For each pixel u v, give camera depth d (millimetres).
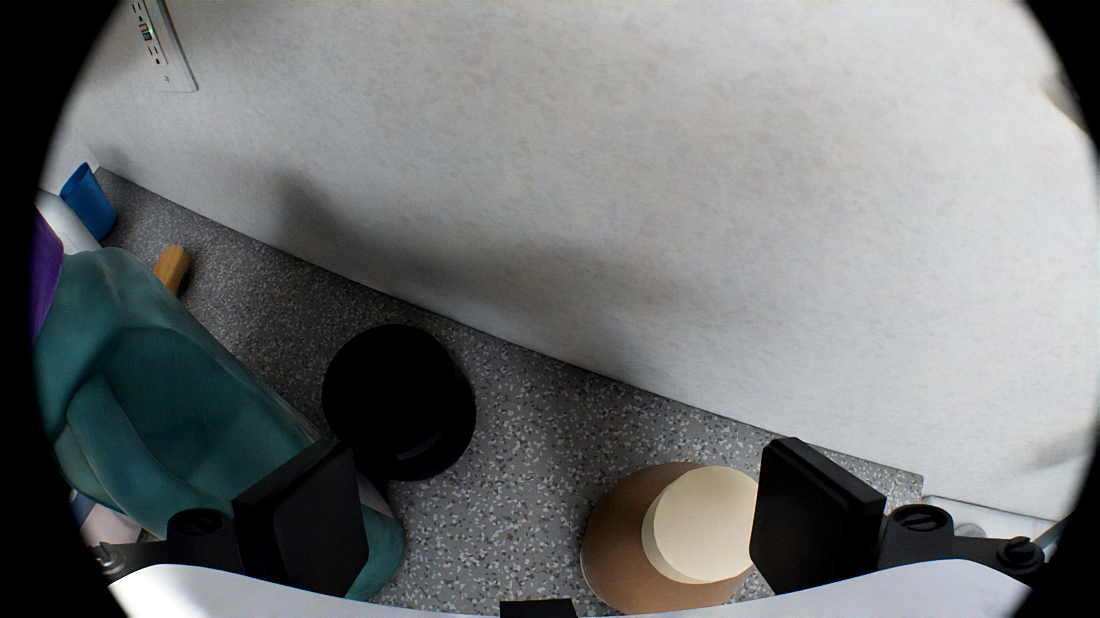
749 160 158
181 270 363
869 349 207
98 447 83
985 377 181
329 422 252
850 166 141
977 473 253
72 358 84
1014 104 89
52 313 78
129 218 442
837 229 164
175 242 413
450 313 355
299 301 370
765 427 313
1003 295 142
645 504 156
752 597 250
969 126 105
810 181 153
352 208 289
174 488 101
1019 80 82
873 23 99
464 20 152
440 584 258
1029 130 91
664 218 198
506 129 190
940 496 304
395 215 276
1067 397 156
